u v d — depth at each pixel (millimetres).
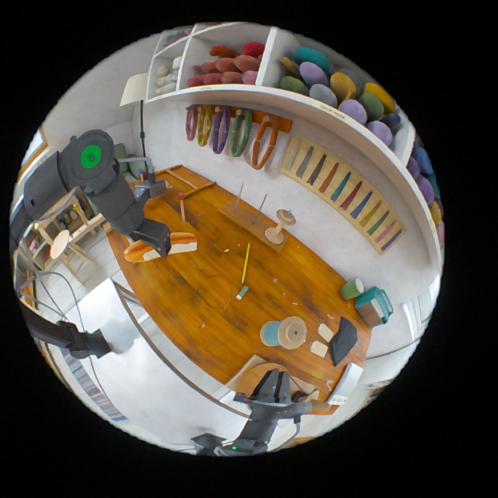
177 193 652
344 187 338
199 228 533
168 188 671
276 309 382
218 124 483
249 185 646
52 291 525
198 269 428
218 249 492
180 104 548
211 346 291
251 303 386
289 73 130
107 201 115
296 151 389
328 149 312
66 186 67
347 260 464
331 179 357
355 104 67
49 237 529
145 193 186
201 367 247
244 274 437
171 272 404
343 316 372
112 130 920
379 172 205
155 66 177
